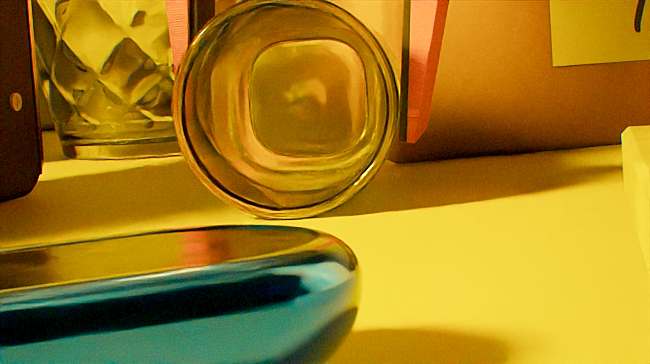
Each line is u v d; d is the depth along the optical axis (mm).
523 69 480
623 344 234
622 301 264
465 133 479
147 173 495
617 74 485
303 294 209
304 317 209
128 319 199
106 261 217
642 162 308
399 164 475
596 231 334
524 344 238
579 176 422
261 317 206
